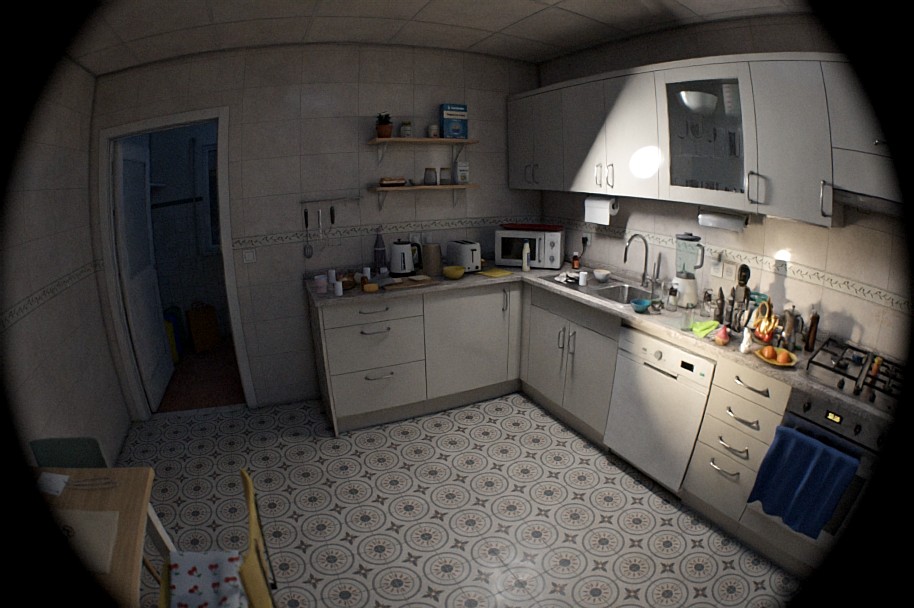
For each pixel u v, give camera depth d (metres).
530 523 1.766
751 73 1.276
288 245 2.670
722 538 1.403
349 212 2.799
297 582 1.352
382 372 2.531
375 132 2.740
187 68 2.047
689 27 1.765
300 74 2.414
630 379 1.989
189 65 2.047
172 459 2.041
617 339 2.066
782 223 1.568
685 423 1.660
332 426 2.588
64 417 1.320
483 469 2.211
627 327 2.001
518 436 2.522
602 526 1.684
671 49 1.945
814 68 0.959
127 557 0.586
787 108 1.163
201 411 2.657
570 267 3.009
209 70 2.126
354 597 1.316
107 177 1.972
